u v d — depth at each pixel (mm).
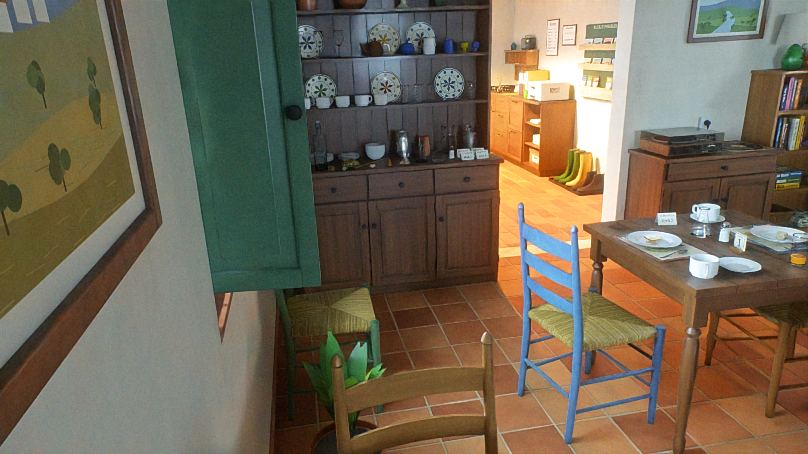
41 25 508
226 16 1200
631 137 4312
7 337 401
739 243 2317
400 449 2379
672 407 2583
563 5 6777
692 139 3937
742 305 2123
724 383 2747
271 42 1229
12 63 448
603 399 2652
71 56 568
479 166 3671
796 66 4167
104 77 660
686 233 2561
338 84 3772
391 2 3681
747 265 2176
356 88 3802
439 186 3660
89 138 592
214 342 1261
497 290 3842
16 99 448
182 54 1220
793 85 4164
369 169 3525
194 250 1138
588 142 6478
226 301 1532
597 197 5946
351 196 3569
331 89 3752
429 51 3631
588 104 6402
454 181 3670
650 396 2431
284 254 1377
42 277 460
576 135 6739
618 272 4053
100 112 633
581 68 6323
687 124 4368
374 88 3799
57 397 499
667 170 3983
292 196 1332
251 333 2020
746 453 2298
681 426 2242
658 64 4177
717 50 4231
